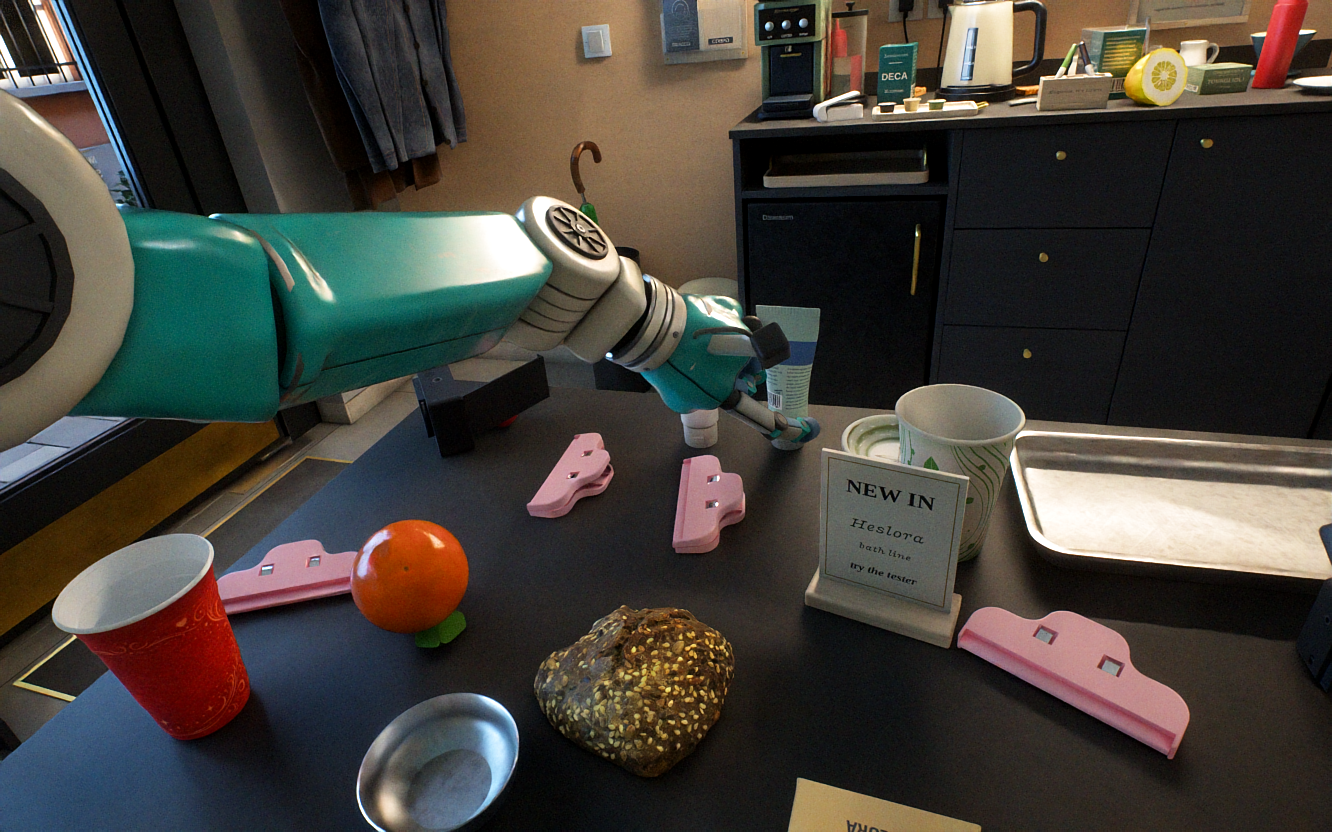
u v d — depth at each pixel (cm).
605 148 232.1
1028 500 53.1
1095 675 40.3
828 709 41.8
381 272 28.3
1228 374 162.9
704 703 40.4
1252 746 37.5
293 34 191.1
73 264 17.6
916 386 187.5
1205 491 54.8
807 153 196.8
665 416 73.6
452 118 231.9
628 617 44.9
